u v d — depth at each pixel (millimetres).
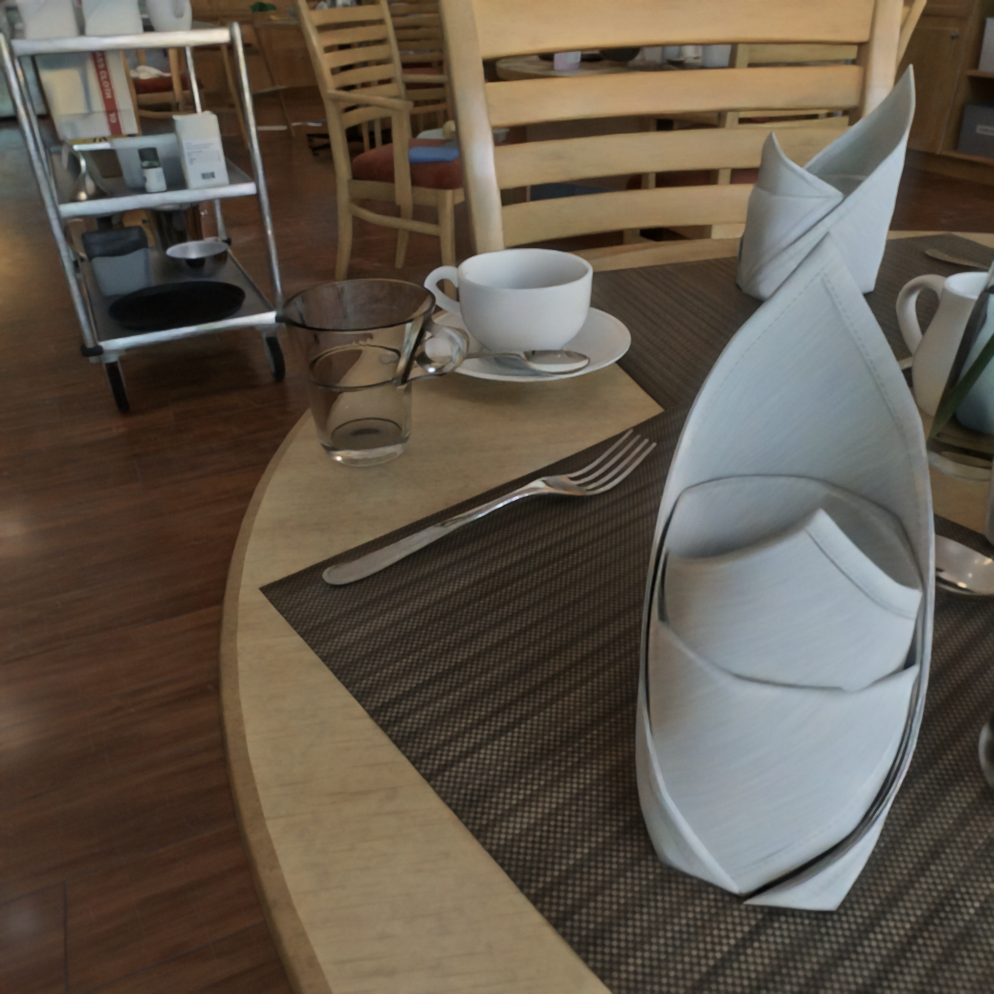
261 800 290
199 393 2275
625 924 249
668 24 860
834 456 291
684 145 900
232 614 376
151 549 1662
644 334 642
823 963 238
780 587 201
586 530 422
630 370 586
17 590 1560
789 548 195
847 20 861
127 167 2314
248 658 351
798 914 250
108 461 1967
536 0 820
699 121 1962
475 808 284
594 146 879
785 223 660
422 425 526
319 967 241
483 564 400
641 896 256
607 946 243
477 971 239
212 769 1199
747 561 202
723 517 309
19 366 2463
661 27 860
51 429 2114
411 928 250
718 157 907
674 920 250
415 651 350
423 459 489
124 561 1630
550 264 603
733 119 1908
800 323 273
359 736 314
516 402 550
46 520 1759
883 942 242
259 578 397
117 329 2179
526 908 255
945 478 458
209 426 2107
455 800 287
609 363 548
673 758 243
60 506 1805
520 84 836
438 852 272
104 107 2580
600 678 335
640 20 854
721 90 887
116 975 955
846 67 876
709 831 247
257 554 413
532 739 309
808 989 232
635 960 240
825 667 209
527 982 236
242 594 387
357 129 5391
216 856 1080
